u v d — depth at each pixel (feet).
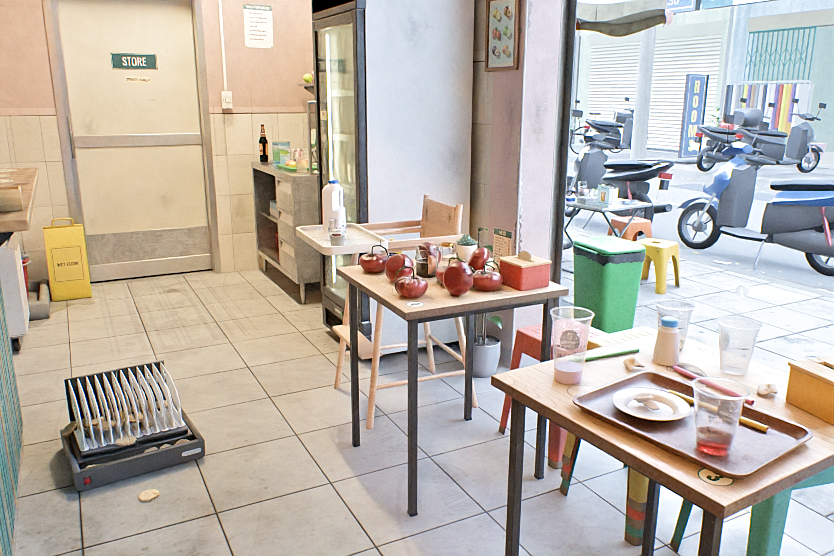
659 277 15.566
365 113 10.418
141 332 13.022
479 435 9.121
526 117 10.320
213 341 12.555
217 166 16.688
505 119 10.669
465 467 8.337
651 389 4.726
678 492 3.756
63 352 11.999
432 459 8.523
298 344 12.419
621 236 16.949
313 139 16.753
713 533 3.729
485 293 7.251
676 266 16.213
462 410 9.842
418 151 10.967
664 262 15.515
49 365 11.424
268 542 6.932
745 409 4.467
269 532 7.090
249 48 16.402
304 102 17.311
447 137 11.150
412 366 6.918
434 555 6.743
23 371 11.174
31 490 7.826
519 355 8.782
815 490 7.878
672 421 4.396
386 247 8.775
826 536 7.052
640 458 3.973
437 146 11.104
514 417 5.145
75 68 15.185
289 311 14.313
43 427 9.302
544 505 7.571
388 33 10.285
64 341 12.531
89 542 6.923
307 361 11.629
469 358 9.293
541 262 7.373
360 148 10.507
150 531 7.102
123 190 16.207
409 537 7.017
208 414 9.696
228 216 17.087
